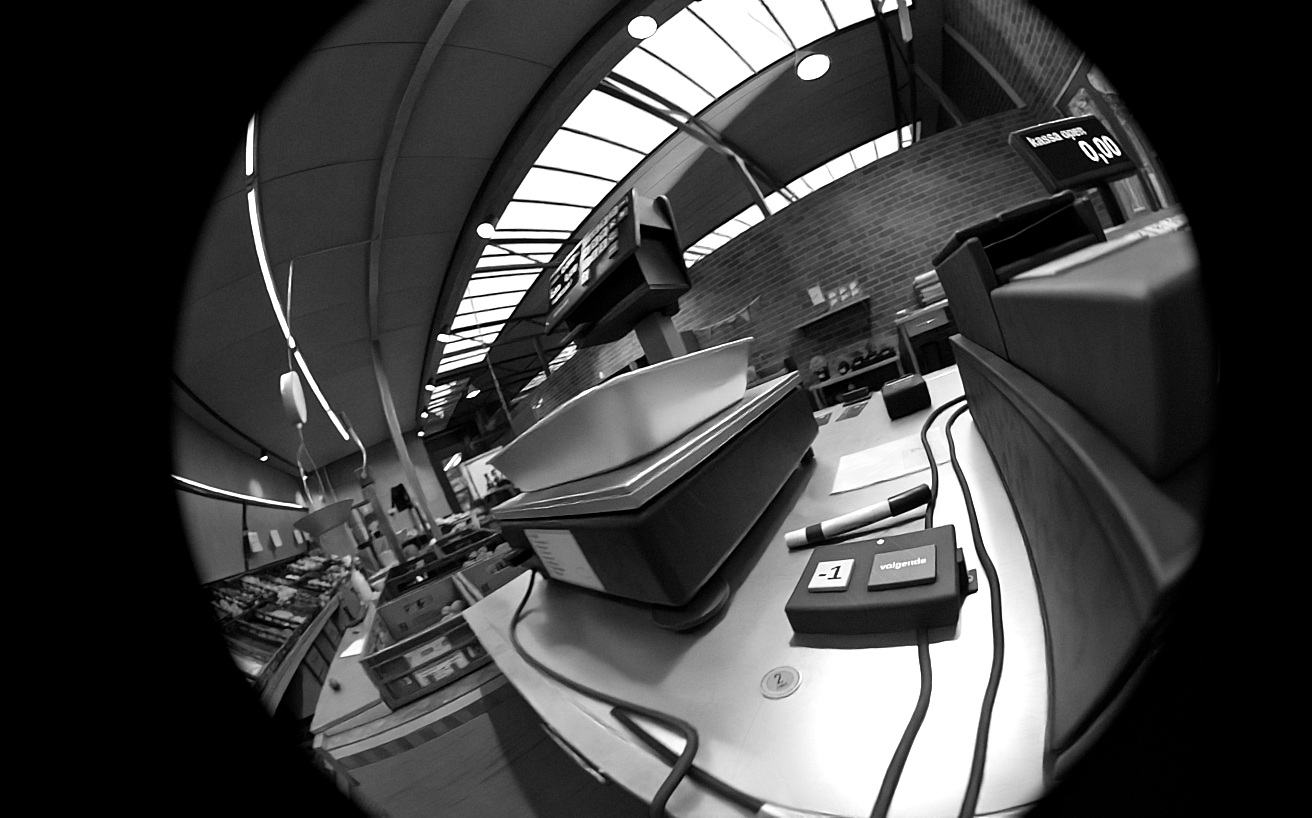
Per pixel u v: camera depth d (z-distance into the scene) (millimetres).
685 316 4712
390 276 1432
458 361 7371
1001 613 95
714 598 238
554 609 331
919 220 2647
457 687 321
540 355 7242
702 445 275
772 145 4292
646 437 277
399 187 907
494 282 5042
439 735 222
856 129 4103
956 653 97
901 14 993
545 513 302
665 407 290
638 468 247
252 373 757
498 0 309
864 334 3433
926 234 2660
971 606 118
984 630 97
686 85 2542
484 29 415
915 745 62
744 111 3265
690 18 1528
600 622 279
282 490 1844
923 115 3575
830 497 352
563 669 211
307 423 1912
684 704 149
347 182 621
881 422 498
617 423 260
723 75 2488
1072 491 57
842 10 1380
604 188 4084
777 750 95
